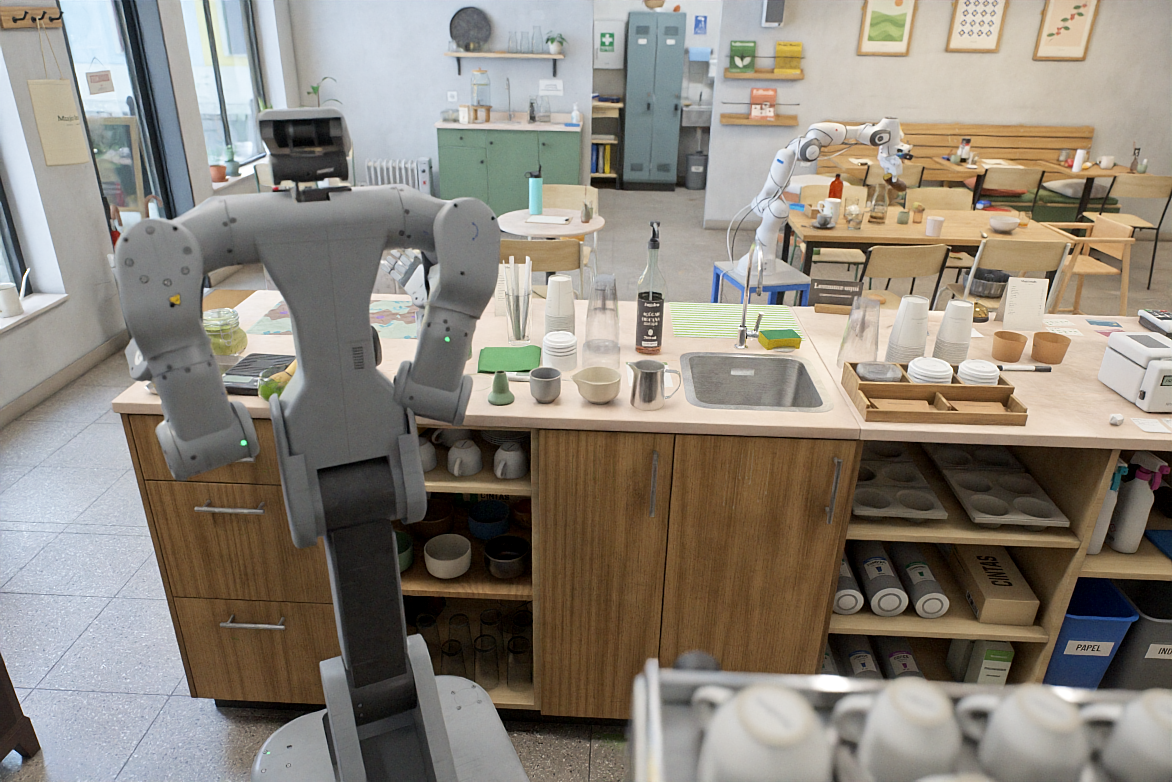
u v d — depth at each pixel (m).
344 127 1.193
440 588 2.036
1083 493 1.856
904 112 6.941
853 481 1.817
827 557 1.885
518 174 6.913
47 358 4.044
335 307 1.244
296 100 7.043
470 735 1.731
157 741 2.164
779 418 1.772
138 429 1.826
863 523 1.913
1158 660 2.029
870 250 3.777
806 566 1.898
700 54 8.628
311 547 1.942
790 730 0.516
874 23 6.654
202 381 1.149
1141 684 2.070
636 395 1.792
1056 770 0.529
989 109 6.900
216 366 1.176
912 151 7.010
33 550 2.909
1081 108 6.863
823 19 6.669
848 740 0.587
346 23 6.850
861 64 6.798
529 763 2.119
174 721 2.225
